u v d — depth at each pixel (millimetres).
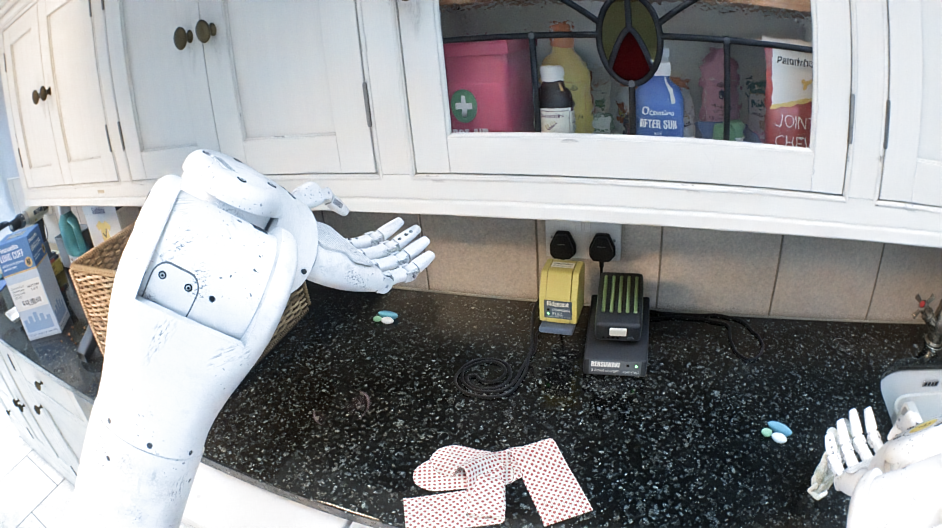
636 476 670
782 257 909
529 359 938
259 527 690
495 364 952
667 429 744
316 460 757
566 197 681
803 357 830
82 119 979
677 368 874
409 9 641
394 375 947
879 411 650
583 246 1014
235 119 807
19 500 1504
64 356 1038
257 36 740
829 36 471
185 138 878
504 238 1103
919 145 474
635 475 672
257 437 806
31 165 1160
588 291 1088
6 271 1022
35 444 1725
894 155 490
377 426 825
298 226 382
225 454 766
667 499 620
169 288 254
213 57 771
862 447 423
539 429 787
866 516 220
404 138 723
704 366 866
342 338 1071
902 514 195
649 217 646
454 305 1155
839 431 454
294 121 782
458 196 733
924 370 732
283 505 735
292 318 1120
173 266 252
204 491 753
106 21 823
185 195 272
